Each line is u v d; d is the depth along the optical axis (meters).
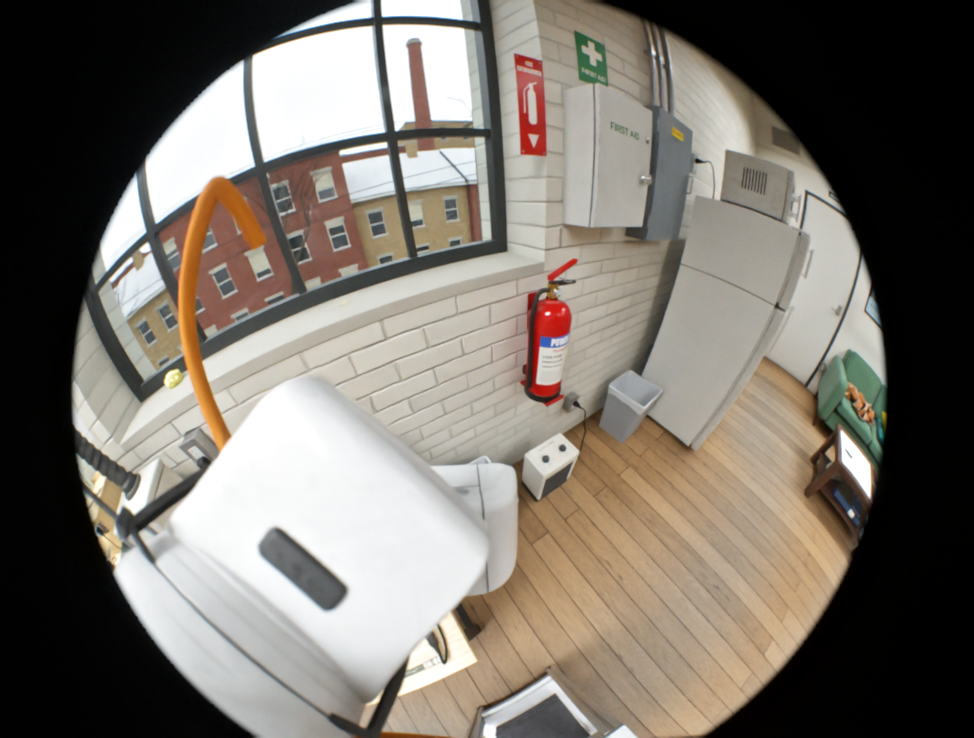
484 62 0.420
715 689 0.392
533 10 0.202
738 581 0.759
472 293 0.706
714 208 0.738
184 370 0.509
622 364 1.548
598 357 1.313
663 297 1.358
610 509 1.228
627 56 0.345
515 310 0.825
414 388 0.798
